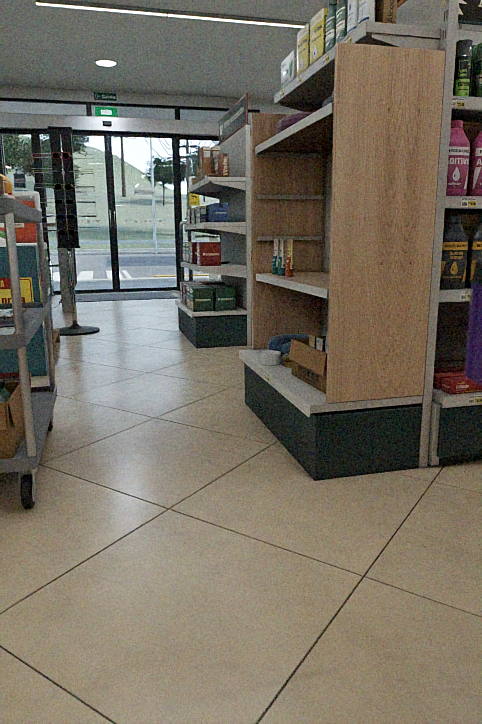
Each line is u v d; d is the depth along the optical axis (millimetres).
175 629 1108
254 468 1875
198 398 2699
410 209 1657
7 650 1059
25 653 1048
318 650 1048
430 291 1732
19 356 1489
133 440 2147
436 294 1739
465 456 1899
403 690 953
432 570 1295
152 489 1726
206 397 2723
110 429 2273
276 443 2101
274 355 2239
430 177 1651
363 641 1070
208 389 2857
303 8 4799
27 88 7185
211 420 2372
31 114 7144
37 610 1169
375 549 1384
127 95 7498
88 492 1710
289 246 2228
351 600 1190
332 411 1736
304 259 2530
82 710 919
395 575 1277
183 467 1889
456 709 914
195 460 1948
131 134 7567
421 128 1612
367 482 1760
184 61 6207
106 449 2058
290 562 1332
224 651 1047
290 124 2078
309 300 2578
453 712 908
